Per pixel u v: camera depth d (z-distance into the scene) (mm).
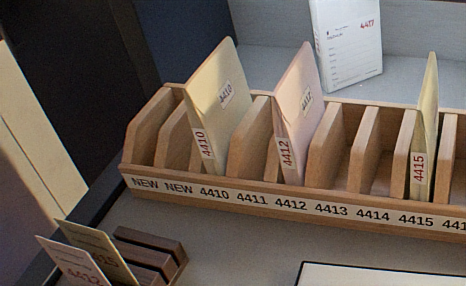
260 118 522
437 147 541
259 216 502
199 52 662
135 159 502
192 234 483
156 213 504
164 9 573
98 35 811
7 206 1106
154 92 596
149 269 425
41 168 1209
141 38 543
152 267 420
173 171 486
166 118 552
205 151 469
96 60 850
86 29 806
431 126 436
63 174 1289
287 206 482
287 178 476
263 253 466
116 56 836
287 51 753
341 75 660
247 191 477
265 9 724
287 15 725
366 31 644
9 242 1117
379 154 550
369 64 678
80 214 485
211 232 485
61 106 949
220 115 476
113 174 531
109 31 801
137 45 551
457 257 463
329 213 478
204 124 449
